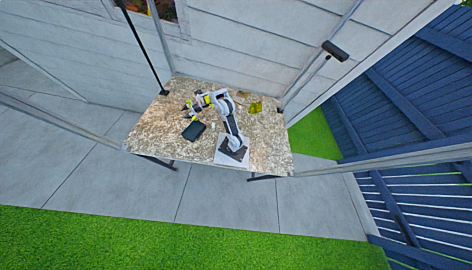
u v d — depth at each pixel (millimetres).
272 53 747
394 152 1329
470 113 1002
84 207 1042
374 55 673
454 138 993
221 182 1396
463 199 963
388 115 1527
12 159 1110
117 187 1166
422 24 535
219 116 797
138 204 1131
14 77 1554
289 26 616
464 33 1097
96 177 1173
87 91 1369
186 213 1171
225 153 643
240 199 1341
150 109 712
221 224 1183
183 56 839
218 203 1275
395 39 597
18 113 1332
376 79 1700
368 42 632
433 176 1122
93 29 749
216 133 719
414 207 1193
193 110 657
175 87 857
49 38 837
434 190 1102
